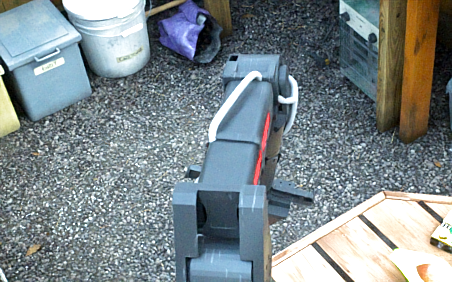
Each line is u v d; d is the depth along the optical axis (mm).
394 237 1203
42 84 2694
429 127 2532
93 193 2473
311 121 2613
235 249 717
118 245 2308
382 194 1271
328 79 2774
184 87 2825
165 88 2836
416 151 2460
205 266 713
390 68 2358
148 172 2522
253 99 820
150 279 2202
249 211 686
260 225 688
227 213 713
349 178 2405
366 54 2778
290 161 2481
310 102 2687
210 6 2892
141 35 2850
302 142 2543
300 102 2696
